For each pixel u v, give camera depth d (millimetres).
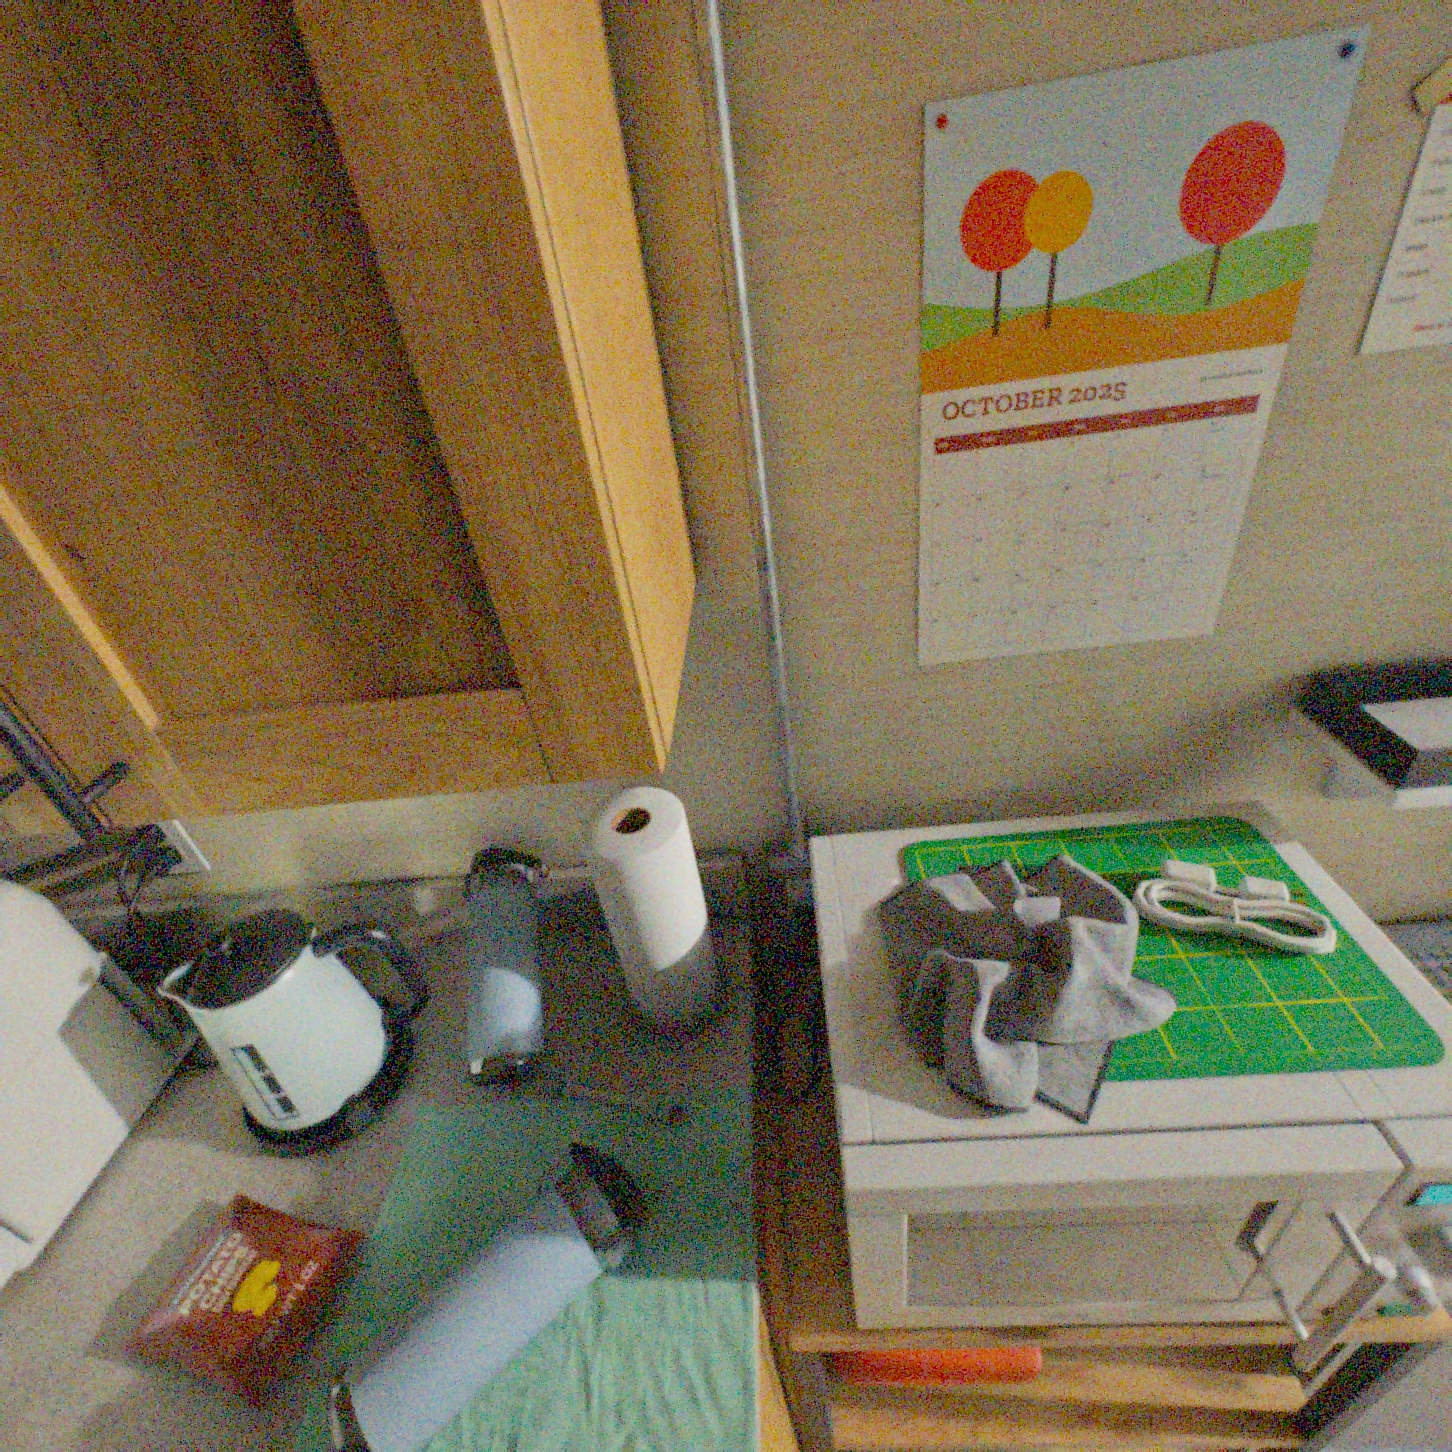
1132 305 569
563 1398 560
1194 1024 563
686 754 823
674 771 837
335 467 344
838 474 647
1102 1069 541
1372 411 608
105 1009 771
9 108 273
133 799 452
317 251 296
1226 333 578
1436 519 656
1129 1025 554
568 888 920
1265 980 585
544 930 965
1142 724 786
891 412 618
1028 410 613
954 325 579
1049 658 744
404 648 397
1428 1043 527
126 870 950
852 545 683
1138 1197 499
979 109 506
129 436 338
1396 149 513
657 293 573
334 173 282
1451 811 842
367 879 948
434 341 306
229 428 335
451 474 337
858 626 729
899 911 694
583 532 350
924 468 641
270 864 937
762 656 751
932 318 577
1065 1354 875
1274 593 699
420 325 303
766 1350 646
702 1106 738
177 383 325
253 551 368
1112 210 535
